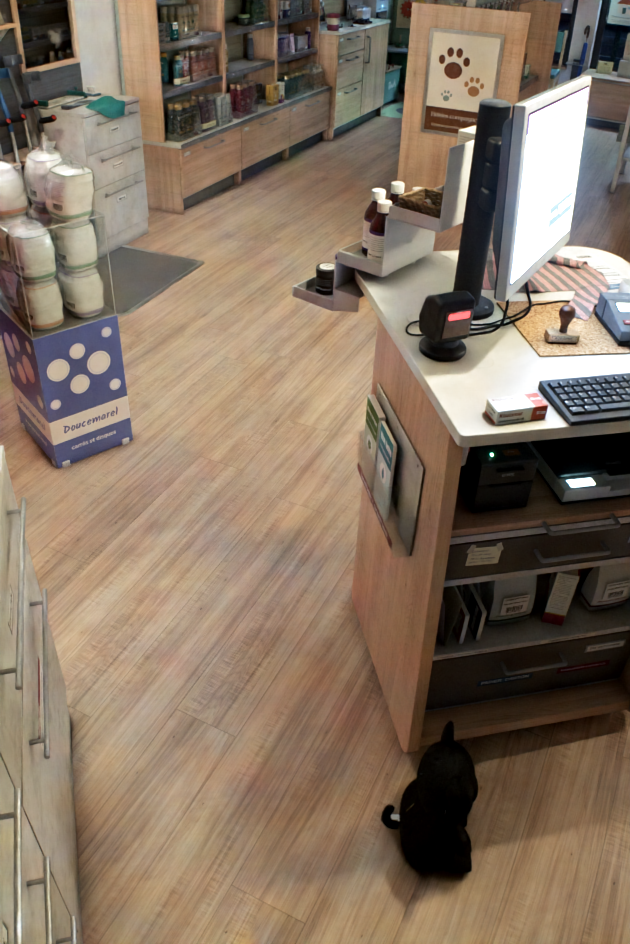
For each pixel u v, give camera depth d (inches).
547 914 63.27
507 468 59.65
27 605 58.98
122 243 182.07
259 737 77.46
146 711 79.75
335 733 77.90
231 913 63.55
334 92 253.89
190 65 193.88
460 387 53.81
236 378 133.43
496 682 74.98
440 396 52.82
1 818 37.12
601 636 73.48
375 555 77.96
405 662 70.81
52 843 52.74
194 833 69.25
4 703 44.46
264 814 70.83
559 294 66.76
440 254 73.54
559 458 64.95
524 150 46.53
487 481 60.25
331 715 79.62
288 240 185.98
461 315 54.80
